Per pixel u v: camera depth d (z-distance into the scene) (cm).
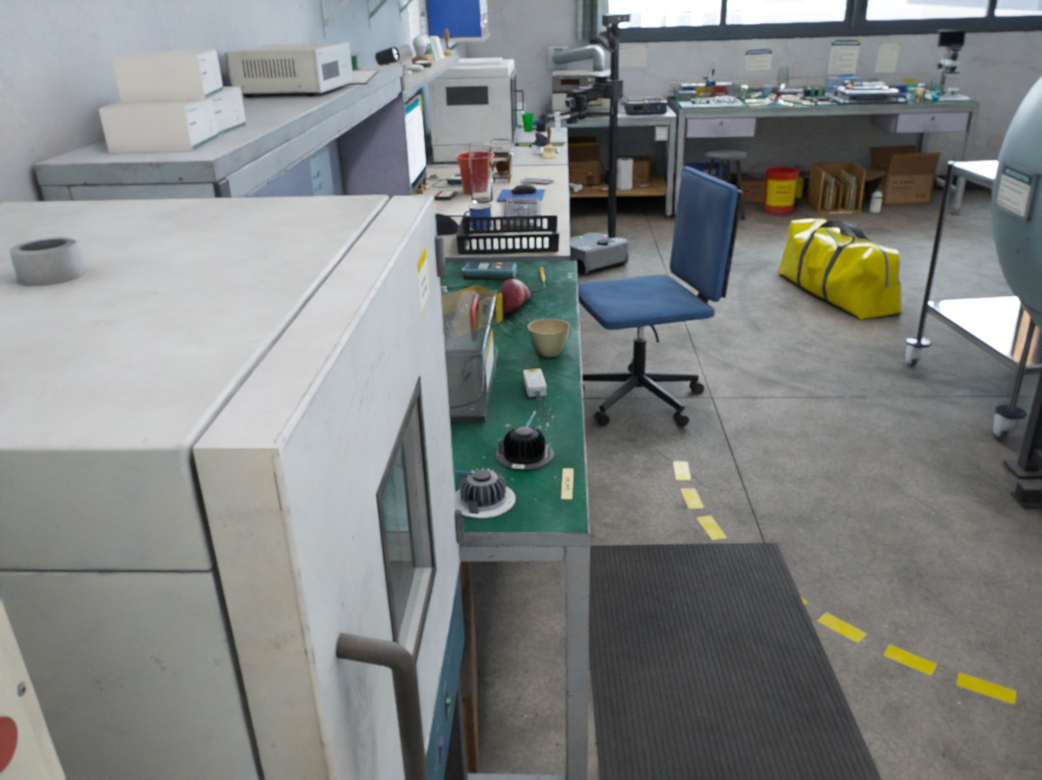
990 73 638.3
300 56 176.6
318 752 58.4
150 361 59.7
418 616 96.4
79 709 57.8
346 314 67.8
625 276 500.9
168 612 53.7
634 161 640.9
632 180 647.0
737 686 207.7
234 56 178.4
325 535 57.6
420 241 96.3
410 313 89.8
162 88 124.0
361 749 67.3
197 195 117.3
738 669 212.8
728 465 302.9
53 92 123.7
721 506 279.5
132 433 49.9
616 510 279.2
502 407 179.4
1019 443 310.8
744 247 547.5
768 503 280.2
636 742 193.2
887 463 300.9
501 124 424.0
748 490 287.7
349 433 64.1
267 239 88.5
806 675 210.3
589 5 623.3
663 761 188.4
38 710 44.0
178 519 50.6
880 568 247.9
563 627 229.2
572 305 235.1
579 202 673.8
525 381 187.0
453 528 123.1
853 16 628.5
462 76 415.3
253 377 57.2
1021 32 625.4
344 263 80.5
